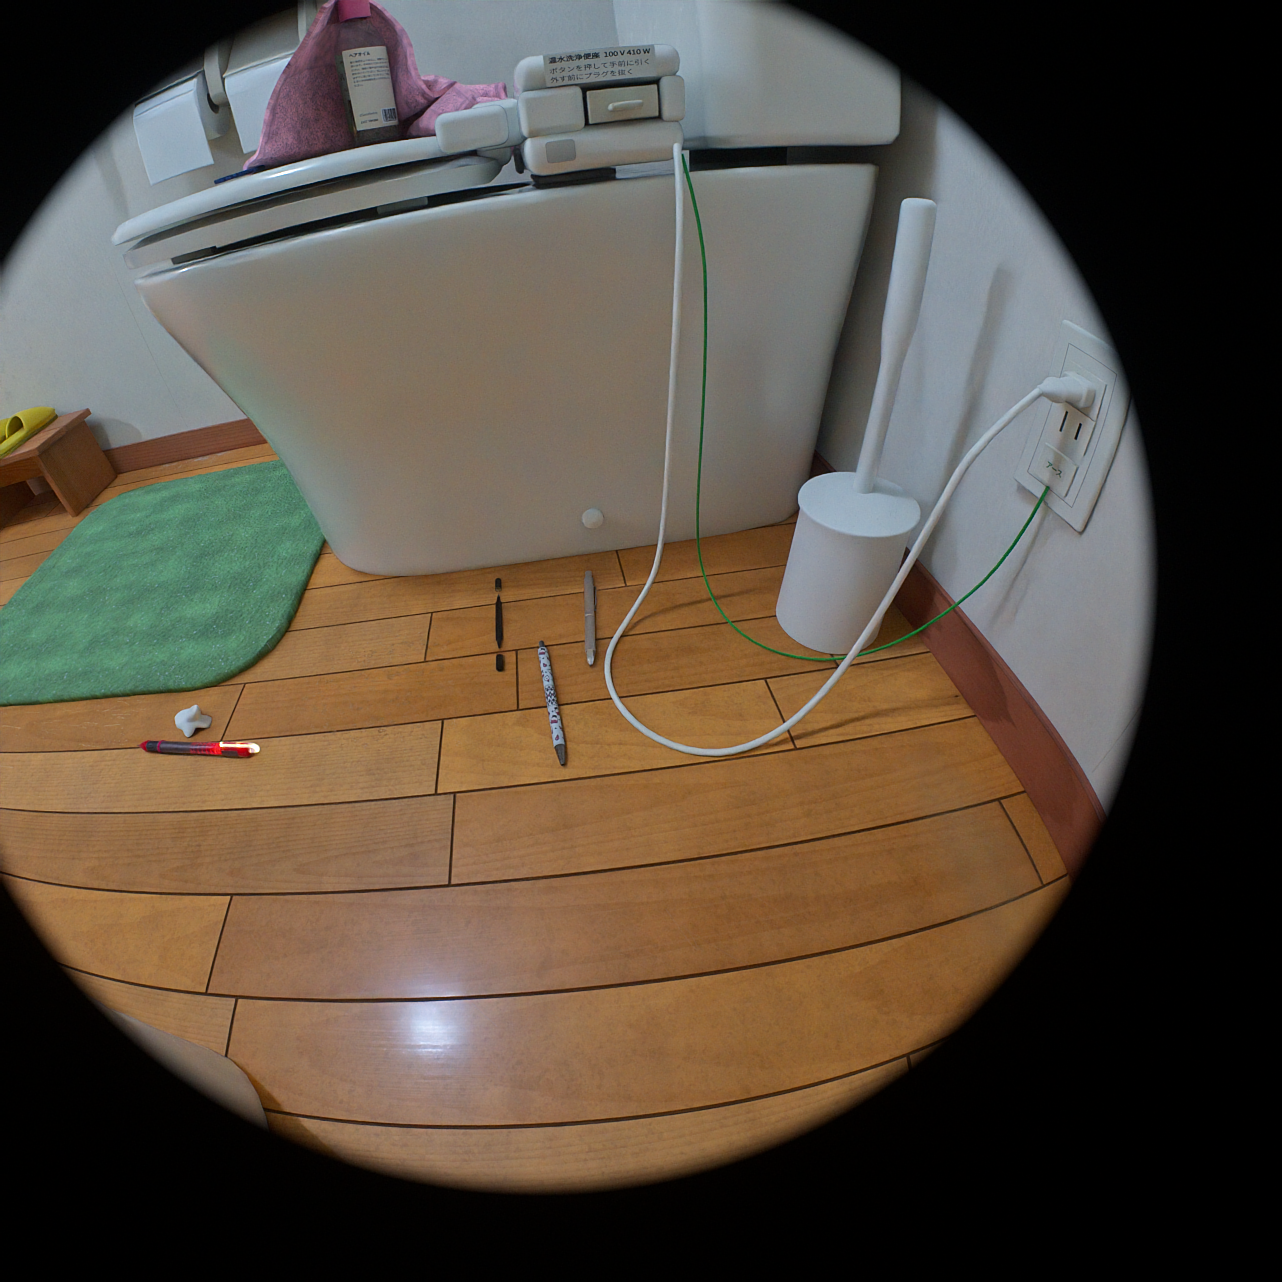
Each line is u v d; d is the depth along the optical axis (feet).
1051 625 1.103
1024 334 1.052
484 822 1.361
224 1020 1.035
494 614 1.959
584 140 1.128
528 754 1.498
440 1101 0.903
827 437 2.077
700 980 1.022
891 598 1.176
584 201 1.229
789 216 1.280
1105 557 0.926
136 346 3.111
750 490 2.015
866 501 1.380
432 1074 0.943
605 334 1.525
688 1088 0.874
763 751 1.405
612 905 1.166
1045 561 1.105
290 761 1.576
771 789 1.320
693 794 1.343
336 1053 0.982
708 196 1.232
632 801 1.352
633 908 1.155
